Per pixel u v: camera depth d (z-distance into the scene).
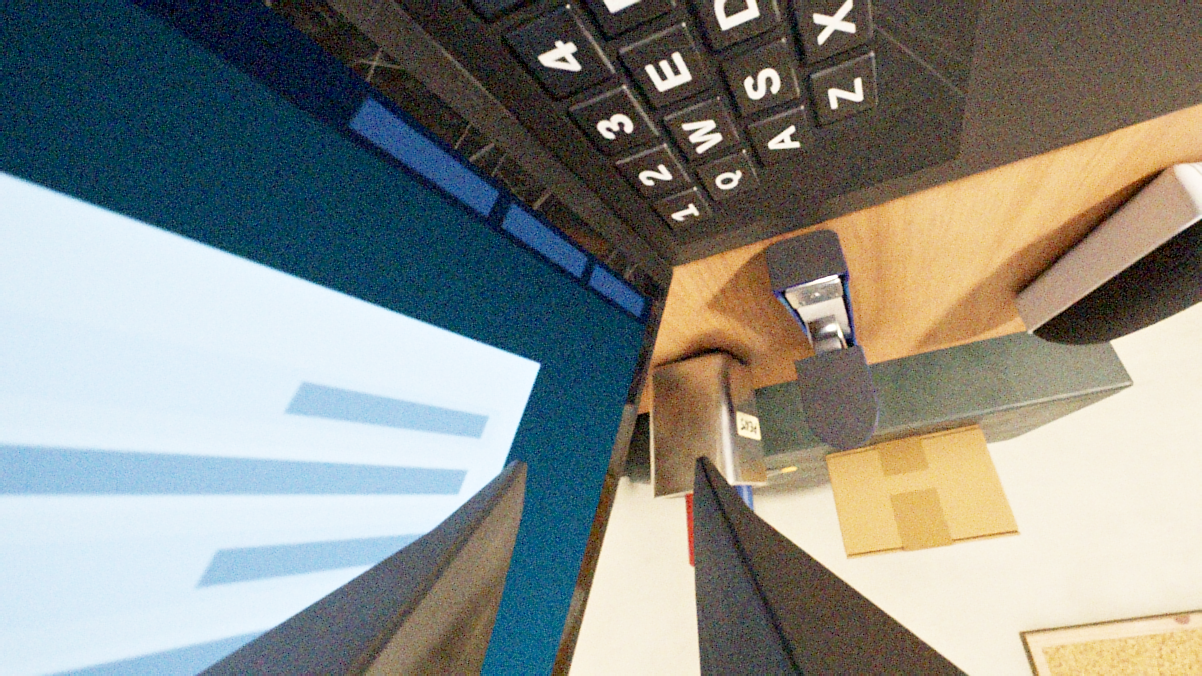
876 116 0.128
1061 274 0.263
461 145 0.096
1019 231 0.234
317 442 0.073
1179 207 0.192
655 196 0.144
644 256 0.164
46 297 0.050
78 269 0.052
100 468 0.054
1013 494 0.904
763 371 0.385
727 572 0.071
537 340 0.116
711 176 0.138
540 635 0.119
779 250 0.203
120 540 0.055
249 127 0.065
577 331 0.130
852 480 0.492
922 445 0.482
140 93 0.056
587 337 0.134
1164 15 0.113
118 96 0.055
